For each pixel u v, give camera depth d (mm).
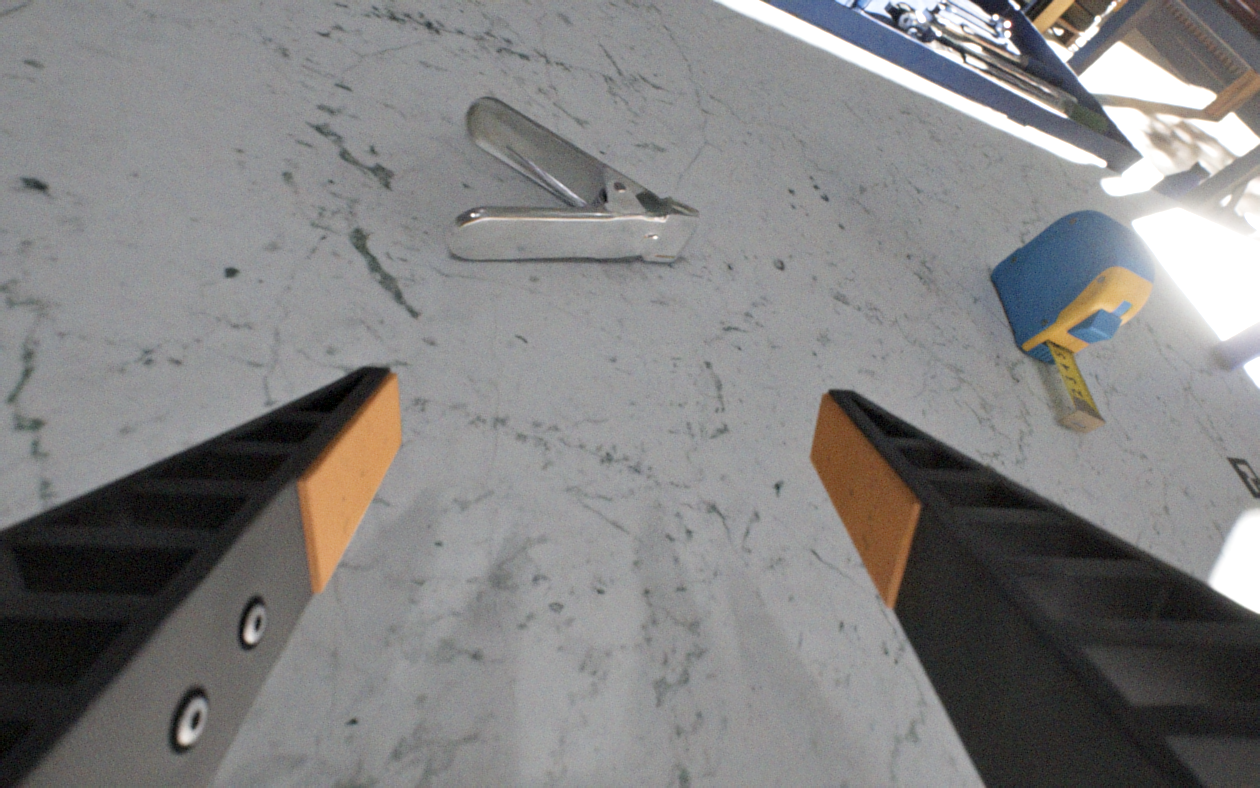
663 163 363
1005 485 79
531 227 256
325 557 76
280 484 68
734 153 407
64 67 222
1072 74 1248
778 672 226
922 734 240
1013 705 58
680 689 206
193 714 52
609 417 251
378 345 221
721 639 222
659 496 242
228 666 58
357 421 85
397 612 180
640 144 363
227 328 201
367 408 89
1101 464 412
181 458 72
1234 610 60
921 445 89
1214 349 635
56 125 210
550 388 245
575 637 200
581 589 209
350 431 83
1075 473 391
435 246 256
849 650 245
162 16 254
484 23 355
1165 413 503
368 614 177
